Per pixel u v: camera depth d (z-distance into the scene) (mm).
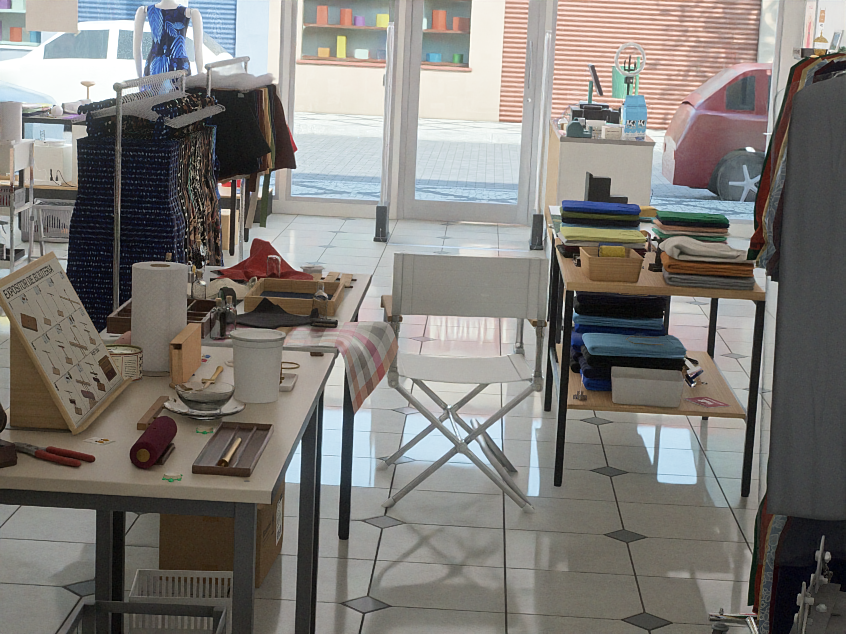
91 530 5409
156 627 4507
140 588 4710
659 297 6916
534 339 8921
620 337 6505
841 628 2686
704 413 6126
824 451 3645
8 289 3238
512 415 7220
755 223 4271
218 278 5060
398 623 4723
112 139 6040
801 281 3615
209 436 3279
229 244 11301
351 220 13461
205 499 2945
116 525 4304
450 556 5323
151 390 3637
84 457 3058
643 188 10750
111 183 5996
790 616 4047
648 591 5085
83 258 6042
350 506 5432
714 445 6872
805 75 4045
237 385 3574
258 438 3266
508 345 8729
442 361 6125
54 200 11927
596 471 6396
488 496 6000
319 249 11800
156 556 5189
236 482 2976
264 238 12211
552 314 7242
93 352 3542
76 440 3203
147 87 13108
